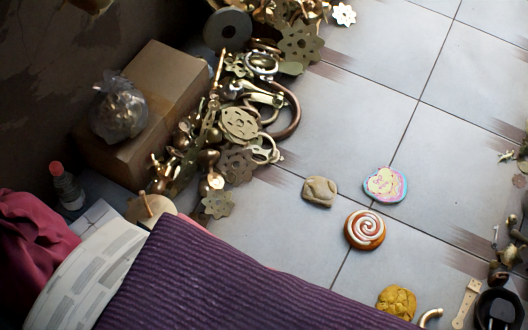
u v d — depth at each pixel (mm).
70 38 1257
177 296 725
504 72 1727
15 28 1073
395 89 1685
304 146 1580
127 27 1460
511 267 1372
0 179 1224
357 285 1370
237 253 768
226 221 1463
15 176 1274
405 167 1544
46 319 863
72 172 1506
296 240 1434
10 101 1153
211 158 1483
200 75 1509
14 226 870
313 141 1588
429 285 1366
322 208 1481
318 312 719
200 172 1538
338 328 705
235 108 1538
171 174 1519
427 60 1747
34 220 923
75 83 1352
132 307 717
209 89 1584
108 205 1429
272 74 1649
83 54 1332
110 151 1373
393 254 1411
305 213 1474
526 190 1495
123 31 1451
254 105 1654
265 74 1636
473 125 1617
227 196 1470
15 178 1277
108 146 1381
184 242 772
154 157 1477
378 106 1652
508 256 1372
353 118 1629
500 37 1808
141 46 1568
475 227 1446
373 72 1719
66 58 1276
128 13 1435
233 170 1517
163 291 728
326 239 1435
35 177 1352
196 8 1775
